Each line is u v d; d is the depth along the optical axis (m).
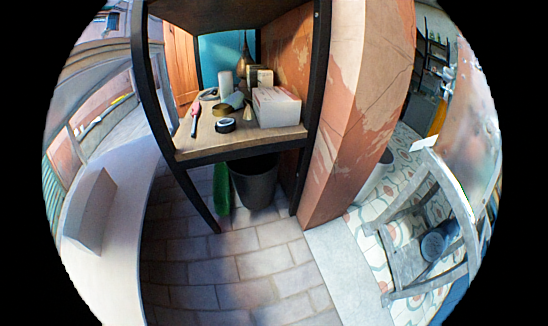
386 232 0.423
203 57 0.591
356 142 0.264
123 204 0.318
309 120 0.296
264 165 0.644
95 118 1.083
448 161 0.173
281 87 0.379
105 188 0.285
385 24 0.098
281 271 0.426
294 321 0.279
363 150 0.292
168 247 0.442
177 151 0.260
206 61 0.613
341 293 0.338
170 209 0.582
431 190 0.411
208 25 0.318
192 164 0.279
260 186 0.485
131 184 0.388
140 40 0.090
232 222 0.565
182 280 0.355
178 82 1.079
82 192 0.179
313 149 0.358
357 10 0.097
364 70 0.159
